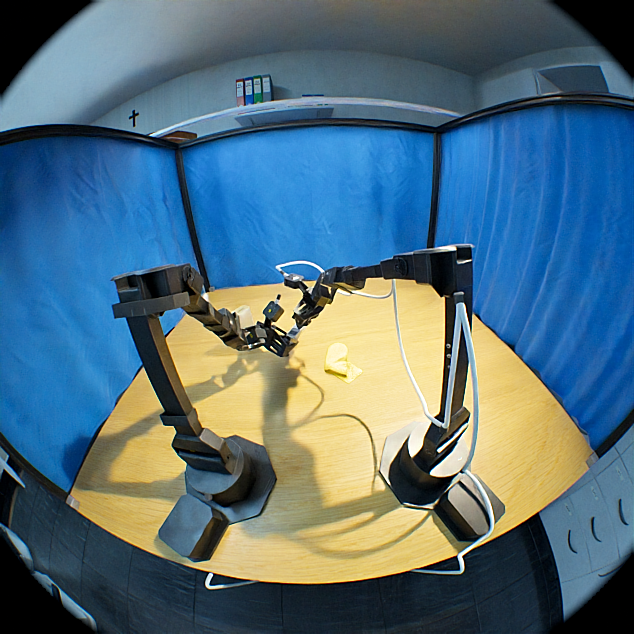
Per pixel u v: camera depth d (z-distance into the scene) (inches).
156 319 8.98
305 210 43.94
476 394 8.38
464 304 9.55
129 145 21.13
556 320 18.39
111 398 20.23
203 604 13.15
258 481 14.64
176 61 28.05
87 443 14.57
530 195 19.22
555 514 14.87
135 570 14.13
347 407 21.40
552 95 7.93
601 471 10.14
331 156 37.84
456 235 38.44
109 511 9.46
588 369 13.38
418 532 10.58
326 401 22.23
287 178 40.21
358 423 19.65
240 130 32.68
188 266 10.35
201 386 24.25
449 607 11.55
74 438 12.90
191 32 18.53
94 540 14.97
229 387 24.21
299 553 10.05
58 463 9.29
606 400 10.12
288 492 14.19
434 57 34.61
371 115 50.05
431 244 46.99
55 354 12.82
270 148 36.40
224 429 19.26
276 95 45.33
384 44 32.94
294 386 24.25
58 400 12.21
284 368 26.88
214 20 17.03
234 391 23.68
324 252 48.35
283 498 13.75
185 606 11.45
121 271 24.12
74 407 14.30
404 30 24.84
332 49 37.31
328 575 8.60
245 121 45.88
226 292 49.13
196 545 8.61
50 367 12.05
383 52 37.23
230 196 40.78
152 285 8.55
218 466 12.02
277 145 36.31
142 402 21.38
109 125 38.34
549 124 11.56
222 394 23.25
